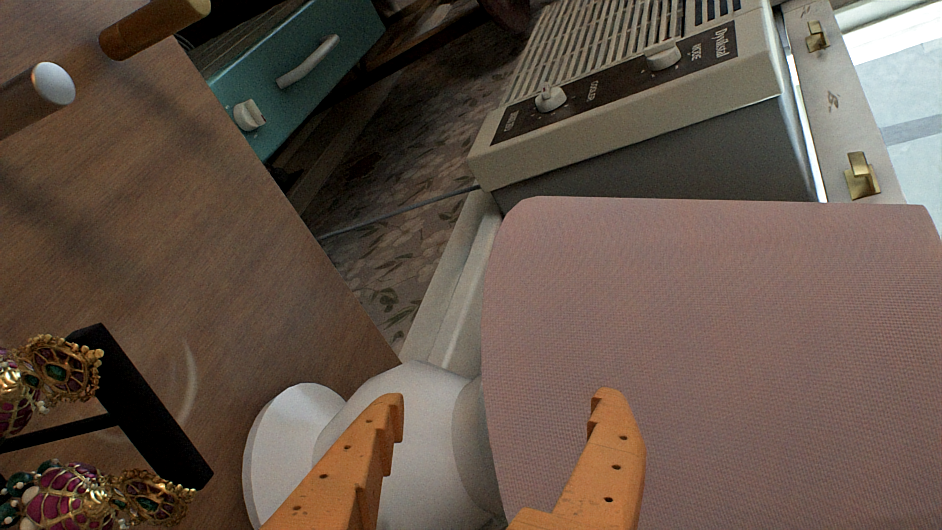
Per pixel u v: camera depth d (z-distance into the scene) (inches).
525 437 11.87
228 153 20.18
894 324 11.30
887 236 12.24
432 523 16.33
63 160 15.86
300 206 58.34
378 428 6.95
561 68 37.87
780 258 12.31
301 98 39.05
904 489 11.16
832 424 11.16
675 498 11.48
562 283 12.86
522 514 5.25
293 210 21.91
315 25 41.88
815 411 11.22
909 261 11.77
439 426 16.38
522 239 13.85
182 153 18.78
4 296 14.08
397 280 41.72
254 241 20.19
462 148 53.09
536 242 13.72
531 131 33.20
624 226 13.71
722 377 11.55
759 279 12.13
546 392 12.00
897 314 11.35
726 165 31.94
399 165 56.37
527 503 11.76
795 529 11.41
